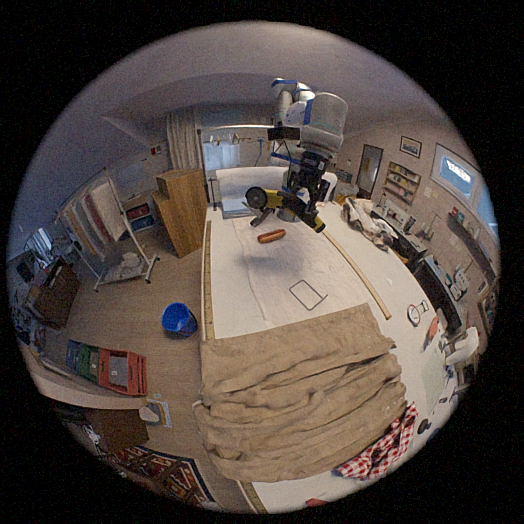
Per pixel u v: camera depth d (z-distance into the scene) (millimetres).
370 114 703
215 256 572
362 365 259
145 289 1501
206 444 154
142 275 1661
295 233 681
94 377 552
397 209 1136
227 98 1123
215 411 210
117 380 588
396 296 403
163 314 1028
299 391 215
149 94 398
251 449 127
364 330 331
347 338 326
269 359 301
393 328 316
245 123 1768
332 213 879
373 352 237
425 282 953
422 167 584
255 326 377
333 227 741
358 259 557
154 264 1808
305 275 498
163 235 2330
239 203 806
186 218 1604
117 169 1577
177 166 1951
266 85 736
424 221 898
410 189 929
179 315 1222
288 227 718
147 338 1086
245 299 437
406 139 564
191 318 1121
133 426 322
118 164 1501
